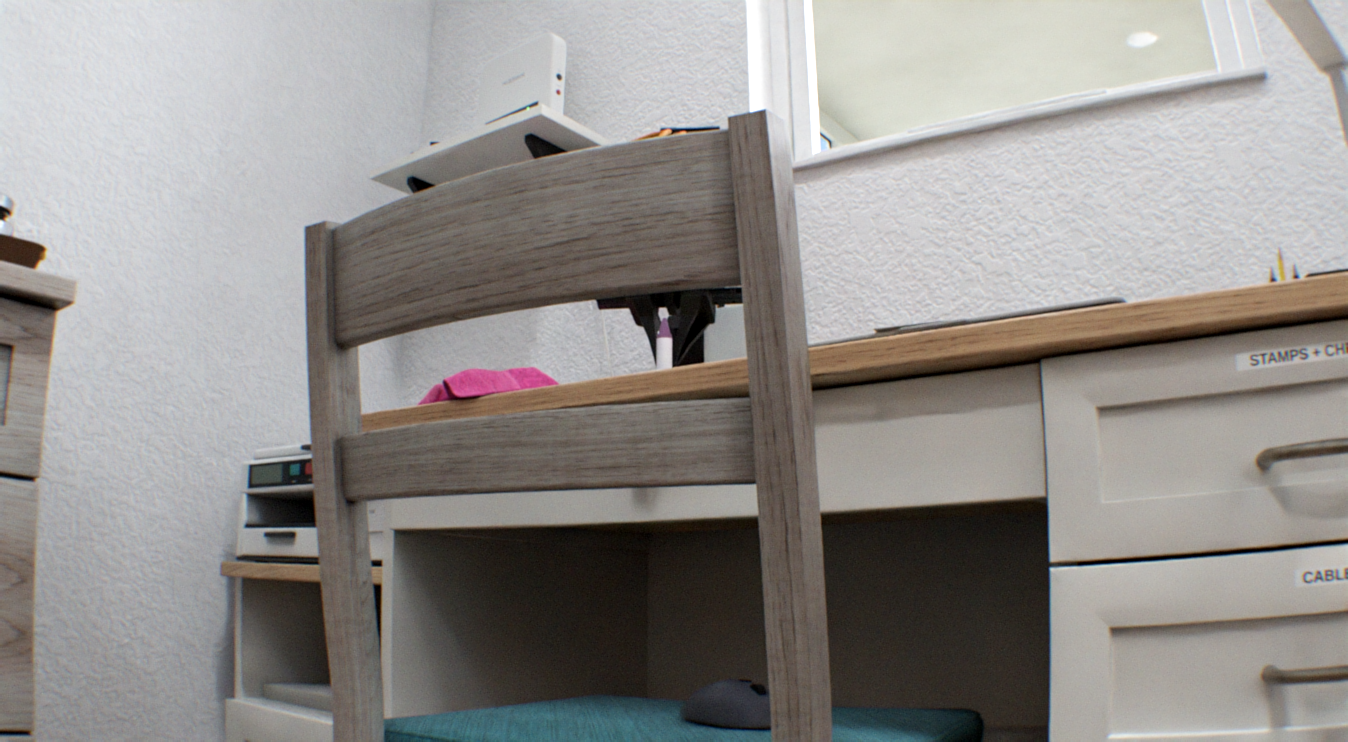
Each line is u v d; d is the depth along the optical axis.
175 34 1.615
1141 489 0.687
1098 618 0.682
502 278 0.685
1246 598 0.622
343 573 0.774
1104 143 1.279
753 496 0.879
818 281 1.503
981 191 1.375
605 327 1.722
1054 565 0.728
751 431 0.619
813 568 0.608
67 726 1.325
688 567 1.496
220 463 1.640
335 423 0.785
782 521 0.600
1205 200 1.187
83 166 1.458
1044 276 1.304
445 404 1.072
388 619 1.132
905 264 1.426
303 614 1.637
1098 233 1.268
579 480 0.655
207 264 1.655
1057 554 0.709
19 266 0.934
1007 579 1.223
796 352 0.614
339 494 0.781
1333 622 0.586
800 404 0.612
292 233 1.815
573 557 1.402
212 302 1.658
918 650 1.274
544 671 1.325
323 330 0.788
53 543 1.359
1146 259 1.225
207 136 1.669
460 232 0.705
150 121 1.570
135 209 1.539
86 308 1.451
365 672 0.781
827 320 1.484
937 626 1.265
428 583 1.182
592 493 0.980
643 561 1.531
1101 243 1.264
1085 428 0.713
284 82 1.819
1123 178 1.257
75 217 1.442
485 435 0.689
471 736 0.763
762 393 0.608
